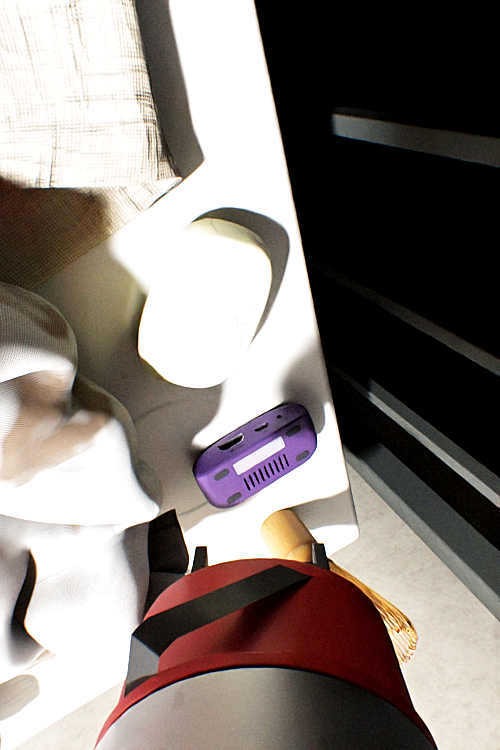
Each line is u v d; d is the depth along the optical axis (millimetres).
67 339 172
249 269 203
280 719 87
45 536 209
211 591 128
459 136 217
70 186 170
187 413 258
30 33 153
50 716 339
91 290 206
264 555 349
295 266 241
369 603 147
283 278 241
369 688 99
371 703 96
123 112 160
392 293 332
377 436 576
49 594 211
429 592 432
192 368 216
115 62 155
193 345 210
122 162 164
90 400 185
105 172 166
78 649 201
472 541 408
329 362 474
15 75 158
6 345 150
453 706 367
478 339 277
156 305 201
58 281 199
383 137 261
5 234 181
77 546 213
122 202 190
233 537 325
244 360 256
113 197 189
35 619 211
